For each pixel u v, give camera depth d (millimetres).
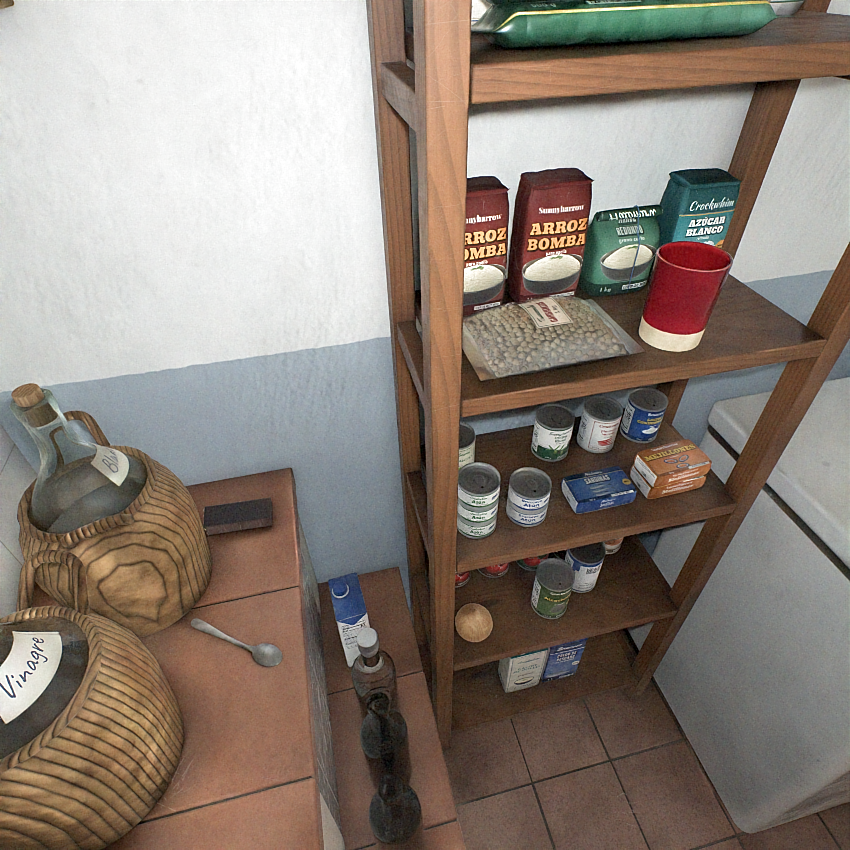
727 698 1145
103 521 578
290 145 657
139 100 594
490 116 688
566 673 1351
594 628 1104
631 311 756
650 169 784
